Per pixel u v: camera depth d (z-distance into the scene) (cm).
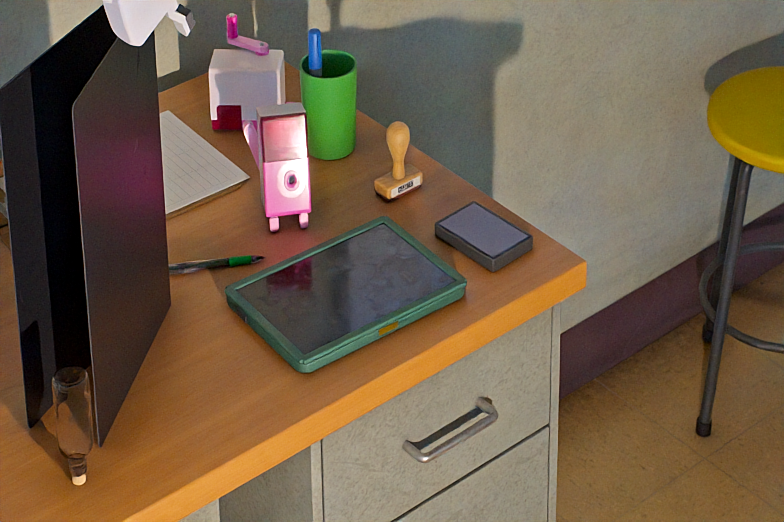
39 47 262.0
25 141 200.2
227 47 284.0
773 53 375.1
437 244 238.4
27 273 204.2
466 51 317.9
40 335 208.4
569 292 234.3
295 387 214.8
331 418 212.7
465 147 324.2
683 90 359.4
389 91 308.7
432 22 310.8
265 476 226.5
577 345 359.1
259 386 215.1
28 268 204.3
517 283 231.1
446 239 238.2
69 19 264.0
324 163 255.1
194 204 246.4
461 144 323.4
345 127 254.5
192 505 202.3
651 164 359.2
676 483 338.3
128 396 213.9
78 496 199.9
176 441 207.2
